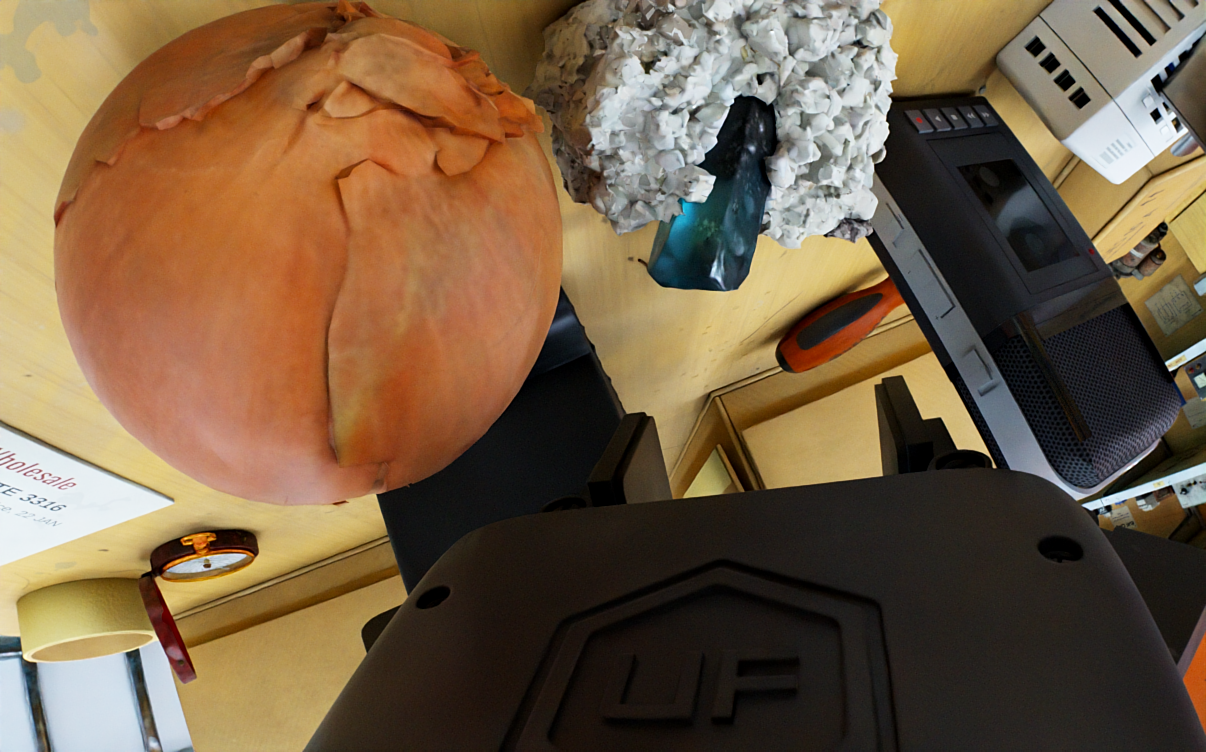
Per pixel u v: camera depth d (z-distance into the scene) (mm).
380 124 68
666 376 335
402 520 211
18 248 108
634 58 97
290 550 370
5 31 72
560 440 210
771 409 386
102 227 60
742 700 60
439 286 73
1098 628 53
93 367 67
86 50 82
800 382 392
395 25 67
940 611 62
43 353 137
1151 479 1786
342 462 75
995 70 183
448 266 73
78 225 62
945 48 165
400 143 70
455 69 72
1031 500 75
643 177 109
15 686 708
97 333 63
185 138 62
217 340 63
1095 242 276
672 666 67
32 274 115
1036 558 65
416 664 78
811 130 114
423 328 73
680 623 74
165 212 60
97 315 62
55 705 734
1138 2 140
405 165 70
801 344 323
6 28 72
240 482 75
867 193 134
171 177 60
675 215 107
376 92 66
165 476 223
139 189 60
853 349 400
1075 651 52
